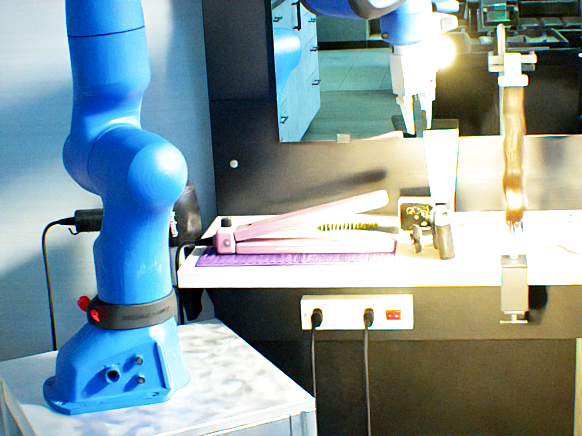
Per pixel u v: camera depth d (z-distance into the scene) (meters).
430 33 1.952
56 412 1.710
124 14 1.614
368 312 2.059
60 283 2.411
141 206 1.628
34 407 1.730
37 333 2.451
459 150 2.188
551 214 2.166
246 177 2.262
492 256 1.951
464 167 2.195
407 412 2.348
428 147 2.132
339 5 1.886
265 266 1.974
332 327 2.103
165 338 1.743
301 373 2.358
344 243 1.997
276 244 2.015
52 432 1.645
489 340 2.282
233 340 1.948
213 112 2.236
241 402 1.712
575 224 2.096
